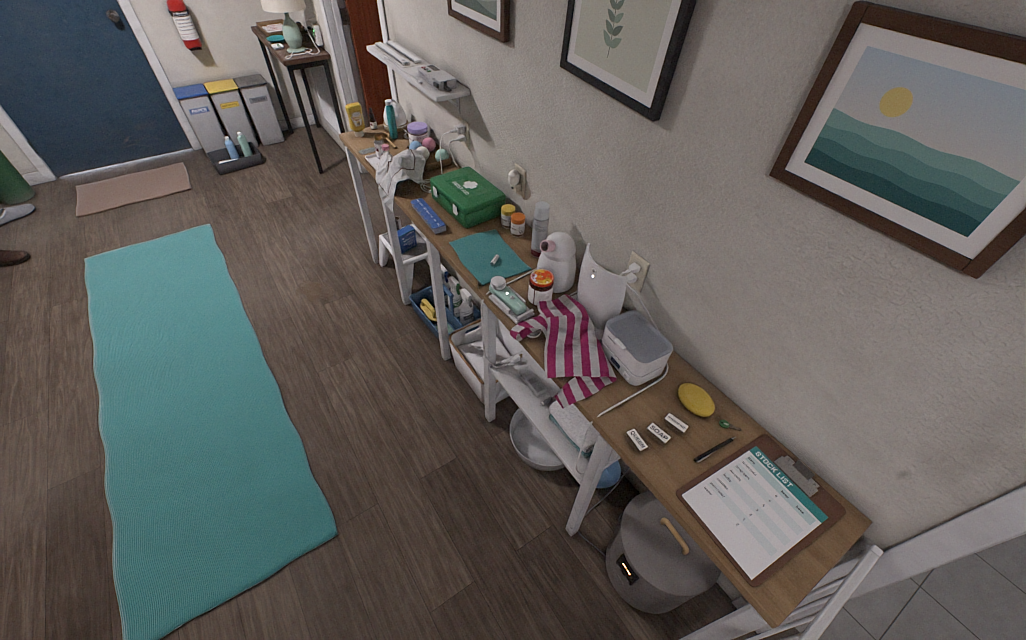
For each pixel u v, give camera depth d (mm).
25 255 2700
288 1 2742
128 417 2007
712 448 1105
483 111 1686
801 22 748
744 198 956
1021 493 743
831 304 892
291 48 2992
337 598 1565
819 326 930
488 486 1850
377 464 1901
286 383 2165
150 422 1997
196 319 2421
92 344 2293
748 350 1105
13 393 2085
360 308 2520
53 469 1847
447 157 2005
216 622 1508
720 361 1195
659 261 1236
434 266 1829
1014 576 1674
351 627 1509
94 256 2741
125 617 1498
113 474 1829
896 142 692
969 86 604
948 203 669
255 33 3300
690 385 1205
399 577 1615
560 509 1795
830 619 873
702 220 1066
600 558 1676
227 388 2129
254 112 3576
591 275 1266
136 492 1783
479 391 2053
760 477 1063
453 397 2138
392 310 2516
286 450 1921
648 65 1000
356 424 2026
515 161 1639
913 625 1559
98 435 1955
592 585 1615
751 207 951
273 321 2435
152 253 2778
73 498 1770
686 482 1053
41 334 2328
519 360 1764
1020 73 563
